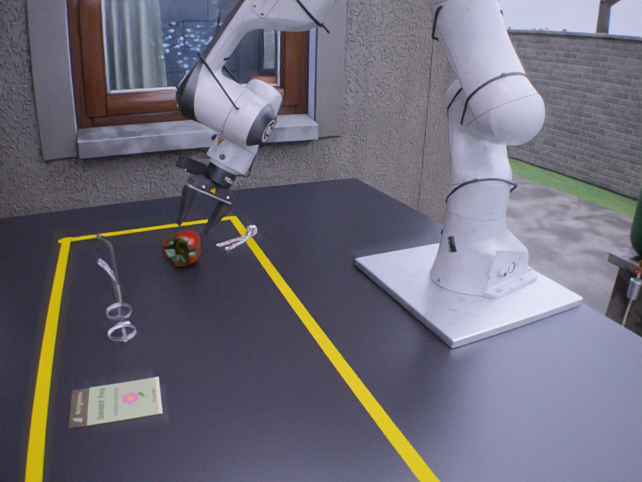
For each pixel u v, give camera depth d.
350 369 0.671
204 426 0.556
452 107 0.822
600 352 0.707
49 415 0.549
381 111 1.773
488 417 0.580
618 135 4.816
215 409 0.585
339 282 0.919
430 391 0.628
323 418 0.578
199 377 0.642
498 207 0.805
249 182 1.654
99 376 0.630
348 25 1.593
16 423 0.529
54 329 0.728
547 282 0.899
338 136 1.736
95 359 0.664
